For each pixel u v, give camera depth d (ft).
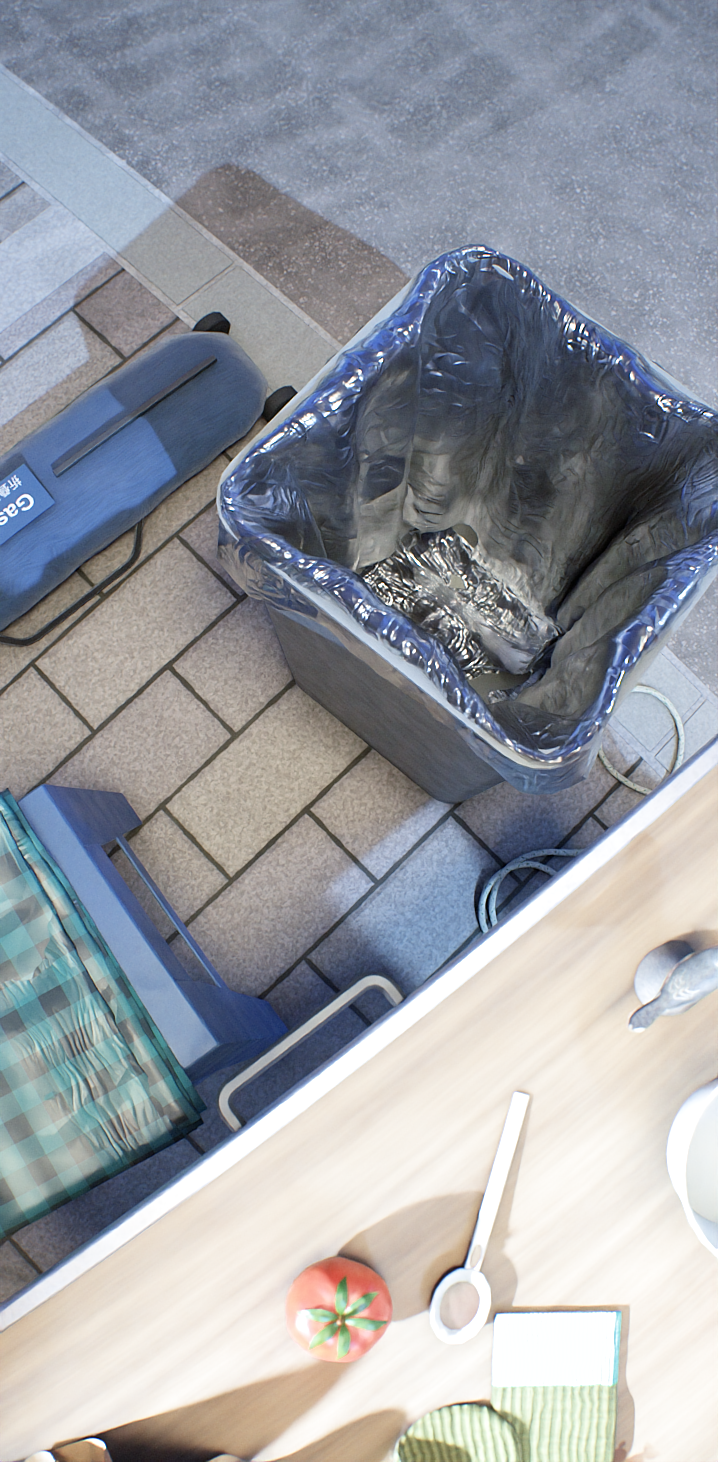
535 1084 1.952
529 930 2.022
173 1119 2.557
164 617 4.031
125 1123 2.541
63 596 4.043
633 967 2.004
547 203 4.535
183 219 4.462
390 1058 1.964
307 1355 1.827
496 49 4.768
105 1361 1.820
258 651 4.009
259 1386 1.811
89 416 3.953
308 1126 1.933
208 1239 1.881
